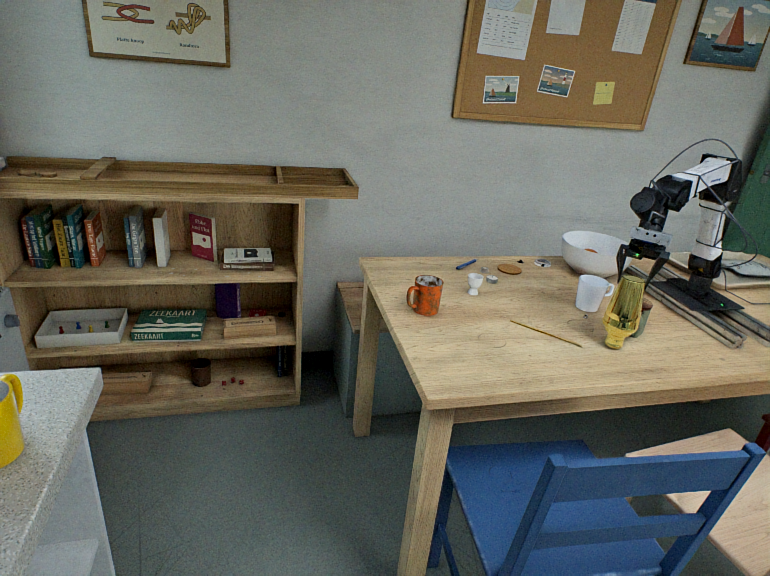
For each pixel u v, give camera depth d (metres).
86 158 1.844
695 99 2.324
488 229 2.363
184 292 2.138
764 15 2.208
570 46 2.067
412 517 1.295
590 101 2.190
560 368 1.257
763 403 2.524
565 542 0.962
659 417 2.345
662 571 1.117
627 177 2.419
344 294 2.187
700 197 1.458
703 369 1.315
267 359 2.340
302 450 1.954
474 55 1.993
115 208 1.931
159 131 1.862
